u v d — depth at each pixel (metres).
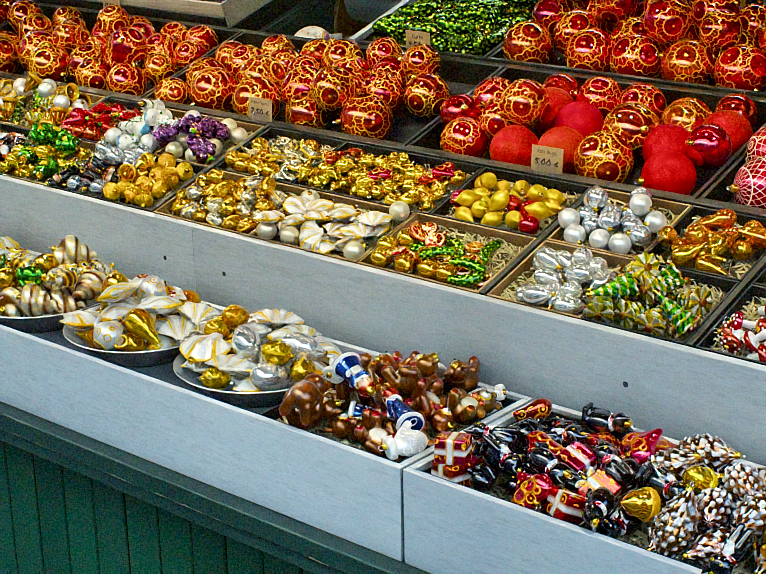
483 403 1.731
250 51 2.553
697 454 1.520
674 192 1.948
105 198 2.292
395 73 2.377
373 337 1.949
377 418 1.678
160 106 2.436
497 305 1.801
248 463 1.770
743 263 1.799
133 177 2.283
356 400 1.828
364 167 2.164
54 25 2.949
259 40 2.683
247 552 2.220
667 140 2.000
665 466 1.526
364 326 1.955
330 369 1.751
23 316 2.107
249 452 1.764
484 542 1.556
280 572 2.183
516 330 1.792
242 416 1.755
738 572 1.431
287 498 1.741
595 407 1.706
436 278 1.886
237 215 2.123
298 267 2.007
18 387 2.045
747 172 1.870
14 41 2.905
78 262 2.155
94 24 2.803
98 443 1.948
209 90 2.469
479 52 2.427
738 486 1.465
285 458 1.725
